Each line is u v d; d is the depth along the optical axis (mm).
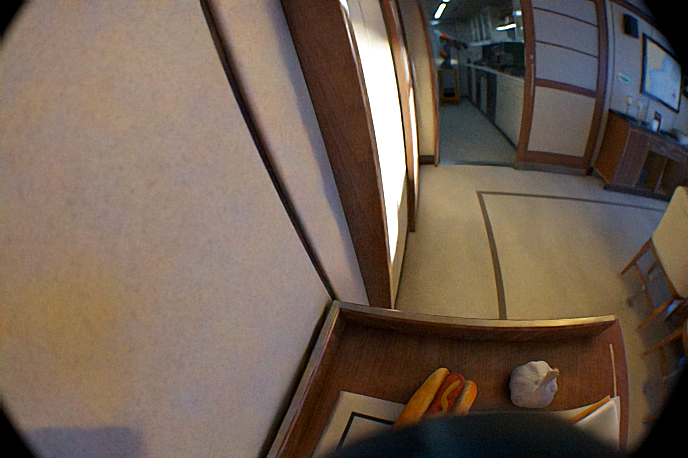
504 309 893
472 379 171
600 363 91
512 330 163
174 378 79
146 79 63
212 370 105
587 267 783
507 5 1456
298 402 169
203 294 106
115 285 60
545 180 1496
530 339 166
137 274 71
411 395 181
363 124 203
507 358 170
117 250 62
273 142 158
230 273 126
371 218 291
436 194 1776
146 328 71
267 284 160
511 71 1712
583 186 1251
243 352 132
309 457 146
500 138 2324
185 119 89
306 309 217
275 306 169
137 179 70
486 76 2478
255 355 144
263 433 139
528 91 1196
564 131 1217
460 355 197
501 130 2426
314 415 186
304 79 188
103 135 51
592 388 78
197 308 101
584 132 1080
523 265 1028
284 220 178
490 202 1518
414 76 1615
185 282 96
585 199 1143
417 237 1474
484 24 2258
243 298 136
